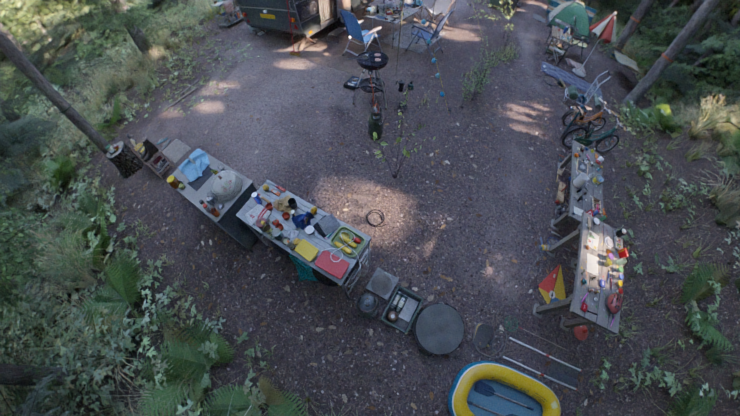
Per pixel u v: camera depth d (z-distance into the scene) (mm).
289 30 4962
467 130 3949
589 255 2077
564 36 5401
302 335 2379
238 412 1794
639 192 3160
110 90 4722
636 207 3065
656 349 1862
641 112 3888
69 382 1496
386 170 3472
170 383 1853
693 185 2290
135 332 2182
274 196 2287
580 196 2749
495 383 2135
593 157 3153
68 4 7811
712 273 1719
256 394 1968
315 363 2247
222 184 2133
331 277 1920
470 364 2151
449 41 5729
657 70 3866
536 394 1928
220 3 5728
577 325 2212
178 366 1847
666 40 5546
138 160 3476
